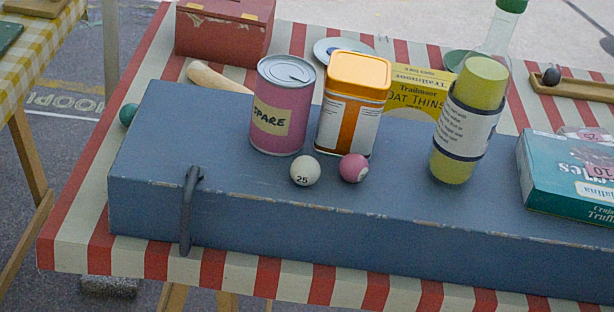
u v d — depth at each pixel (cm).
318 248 82.8
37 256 82.5
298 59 84.2
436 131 83.0
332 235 81.3
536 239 80.3
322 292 84.1
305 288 83.7
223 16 113.8
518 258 82.2
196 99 92.2
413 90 103.4
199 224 81.3
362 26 305.4
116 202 79.7
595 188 84.2
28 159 150.6
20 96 109.1
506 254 81.9
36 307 159.7
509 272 83.8
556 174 85.3
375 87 79.9
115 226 82.2
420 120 106.6
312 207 78.8
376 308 85.7
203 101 92.1
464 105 77.6
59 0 124.8
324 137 85.3
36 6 122.3
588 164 88.1
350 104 81.8
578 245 80.6
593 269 82.7
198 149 83.6
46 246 81.5
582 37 334.1
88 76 239.5
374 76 82.1
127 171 78.3
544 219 83.4
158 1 293.0
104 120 101.3
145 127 85.5
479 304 84.4
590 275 83.4
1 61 109.4
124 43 261.2
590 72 139.8
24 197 187.6
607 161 89.5
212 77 109.3
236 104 92.7
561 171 86.0
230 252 84.1
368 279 84.1
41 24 120.6
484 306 84.5
